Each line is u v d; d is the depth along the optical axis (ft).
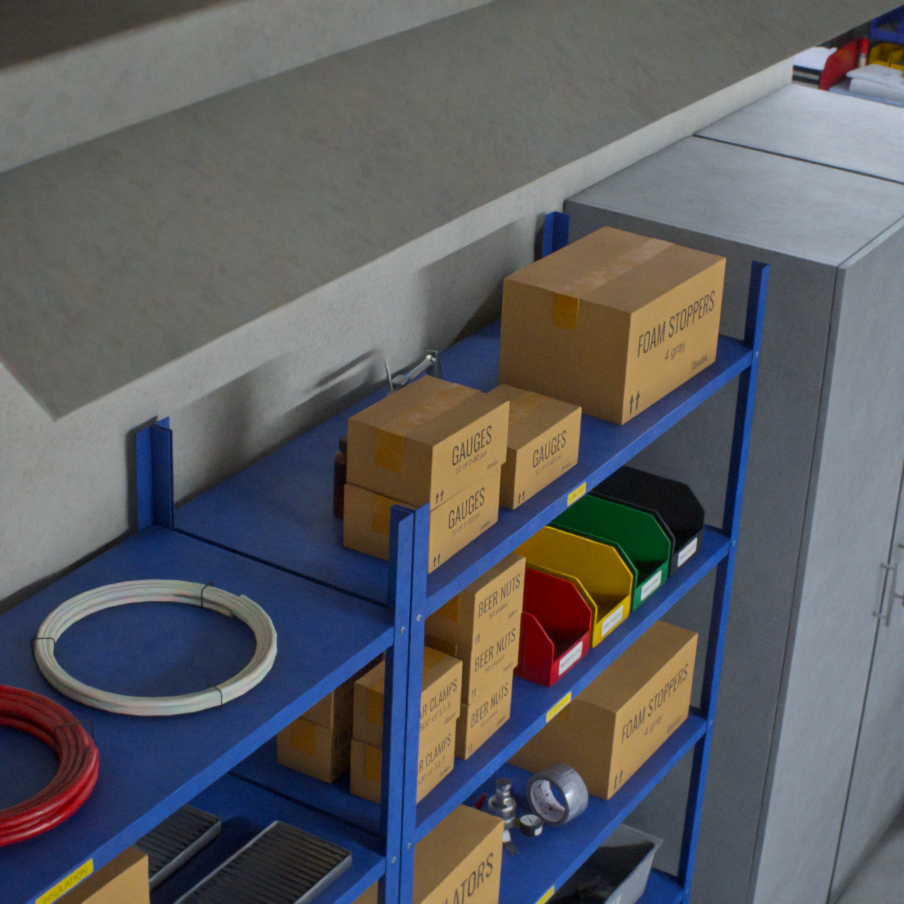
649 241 11.843
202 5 3.086
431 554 9.435
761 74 15.359
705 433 12.979
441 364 11.724
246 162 3.081
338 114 3.299
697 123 14.509
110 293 2.726
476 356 11.856
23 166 2.798
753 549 13.093
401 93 3.443
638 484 12.669
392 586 9.103
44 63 2.781
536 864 11.826
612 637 11.577
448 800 10.057
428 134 3.403
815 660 13.743
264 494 10.130
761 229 12.594
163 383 9.690
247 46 3.189
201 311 2.803
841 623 14.078
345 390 11.202
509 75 3.680
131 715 8.259
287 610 9.105
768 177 13.596
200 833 9.567
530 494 10.220
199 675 8.570
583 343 11.028
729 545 12.746
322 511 9.994
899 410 13.929
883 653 15.428
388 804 9.459
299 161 3.156
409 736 9.454
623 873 13.968
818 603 13.416
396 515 8.940
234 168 3.055
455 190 3.336
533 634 10.984
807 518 12.799
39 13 3.015
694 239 12.518
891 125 15.004
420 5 3.610
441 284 11.831
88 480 9.370
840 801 15.559
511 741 10.562
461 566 9.554
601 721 12.250
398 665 9.159
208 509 9.955
